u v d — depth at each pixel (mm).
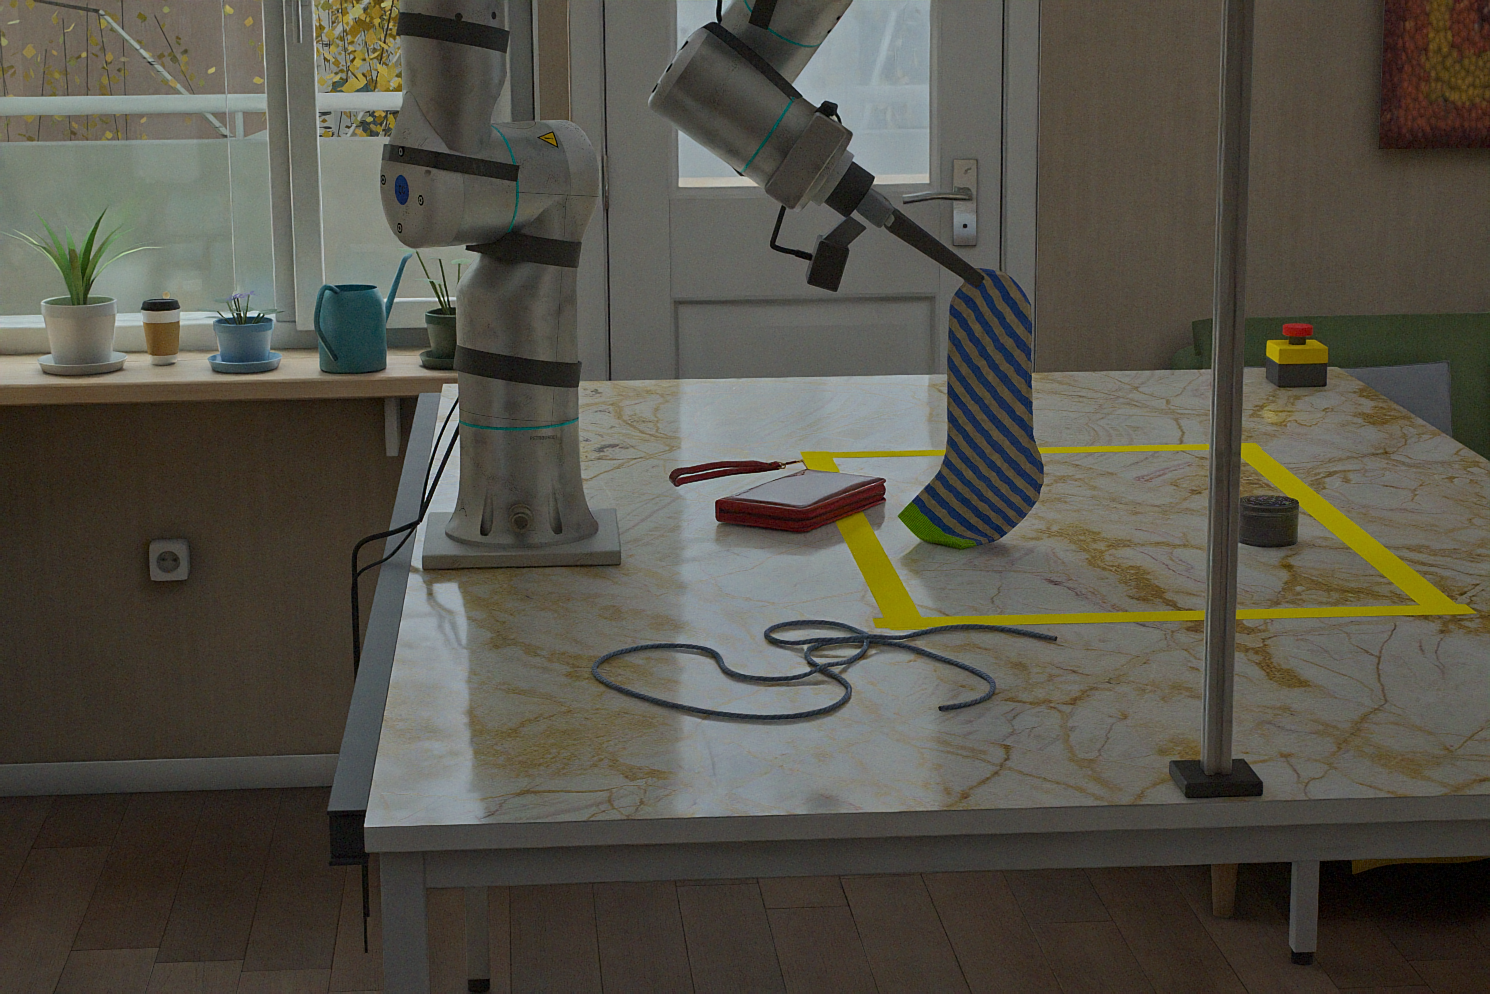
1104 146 4954
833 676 2518
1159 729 2363
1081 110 4937
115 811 4949
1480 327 4820
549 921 4415
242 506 4963
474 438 2956
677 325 4987
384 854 2151
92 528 4950
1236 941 4312
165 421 4921
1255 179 4988
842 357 5017
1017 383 2954
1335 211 5011
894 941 4322
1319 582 2844
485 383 2934
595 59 4855
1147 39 4920
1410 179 5010
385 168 2897
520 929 4382
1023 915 4425
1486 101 4957
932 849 2181
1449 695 2453
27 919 4441
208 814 4930
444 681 2519
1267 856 2201
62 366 4743
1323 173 4995
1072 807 2171
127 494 4942
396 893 2159
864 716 2405
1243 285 2125
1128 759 2284
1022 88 4923
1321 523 3099
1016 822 2170
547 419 2945
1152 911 4439
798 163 2855
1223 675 2193
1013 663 2562
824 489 3149
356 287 4814
